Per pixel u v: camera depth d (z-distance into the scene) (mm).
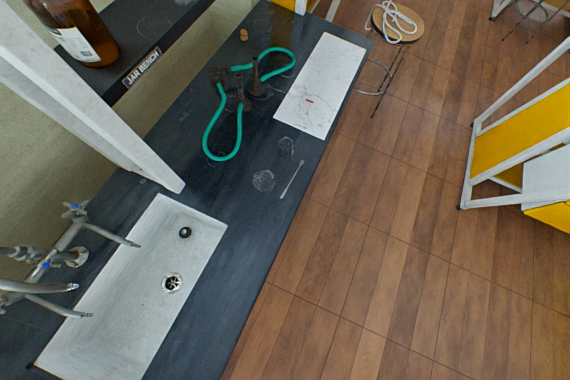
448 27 2512
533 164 1336
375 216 1647
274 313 1356
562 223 1214
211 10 1202
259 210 736
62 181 871
